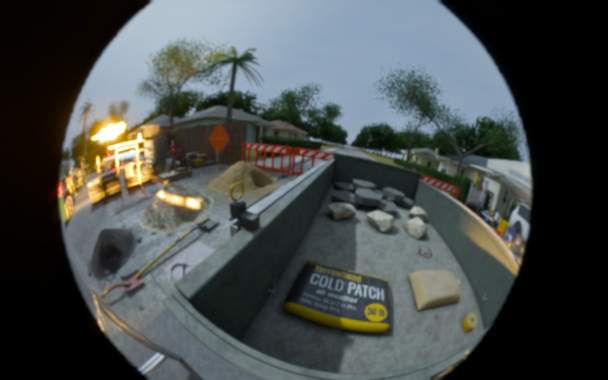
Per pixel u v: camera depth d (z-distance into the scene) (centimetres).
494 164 105.5
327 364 25.9
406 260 79.1
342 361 26.4
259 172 390.1
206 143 600.8
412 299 48.3
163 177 304.1
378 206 147.7
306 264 72.2
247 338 34.6
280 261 60.5
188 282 18.0
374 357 24.7
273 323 43.3
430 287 44.2
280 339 36.6
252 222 34.9
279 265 60.4
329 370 23.2
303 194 71.9
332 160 200.6
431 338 20.4
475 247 45.9
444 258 72.3
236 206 35.4
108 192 165.4
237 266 28.6
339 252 89.9
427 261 74.1
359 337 36.0
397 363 17.4
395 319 40.2
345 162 225.7
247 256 32.9
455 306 28.6
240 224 36.8
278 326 42.2
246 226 36.2
